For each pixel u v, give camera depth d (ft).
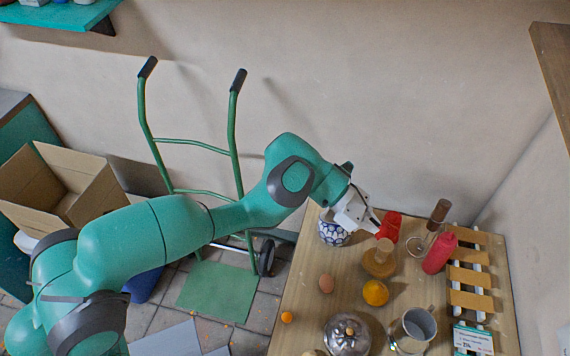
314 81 3.857
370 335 3.074
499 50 3.118
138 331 5.701
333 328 3.092
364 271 3.646
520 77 3.243
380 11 3.138
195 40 3.869
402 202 4.941
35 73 4.965
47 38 4.418
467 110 3.631
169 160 5.669
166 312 5.883
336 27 3.350
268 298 5.995
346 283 3.569
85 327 1.642
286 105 4.207
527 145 3.748
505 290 3.491
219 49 3.874
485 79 3.343
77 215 4.383
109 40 4.183
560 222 2.946
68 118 5.548
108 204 4.930
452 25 3.067
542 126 3.533
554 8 2.779
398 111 3.858
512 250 3.653
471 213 4.739
